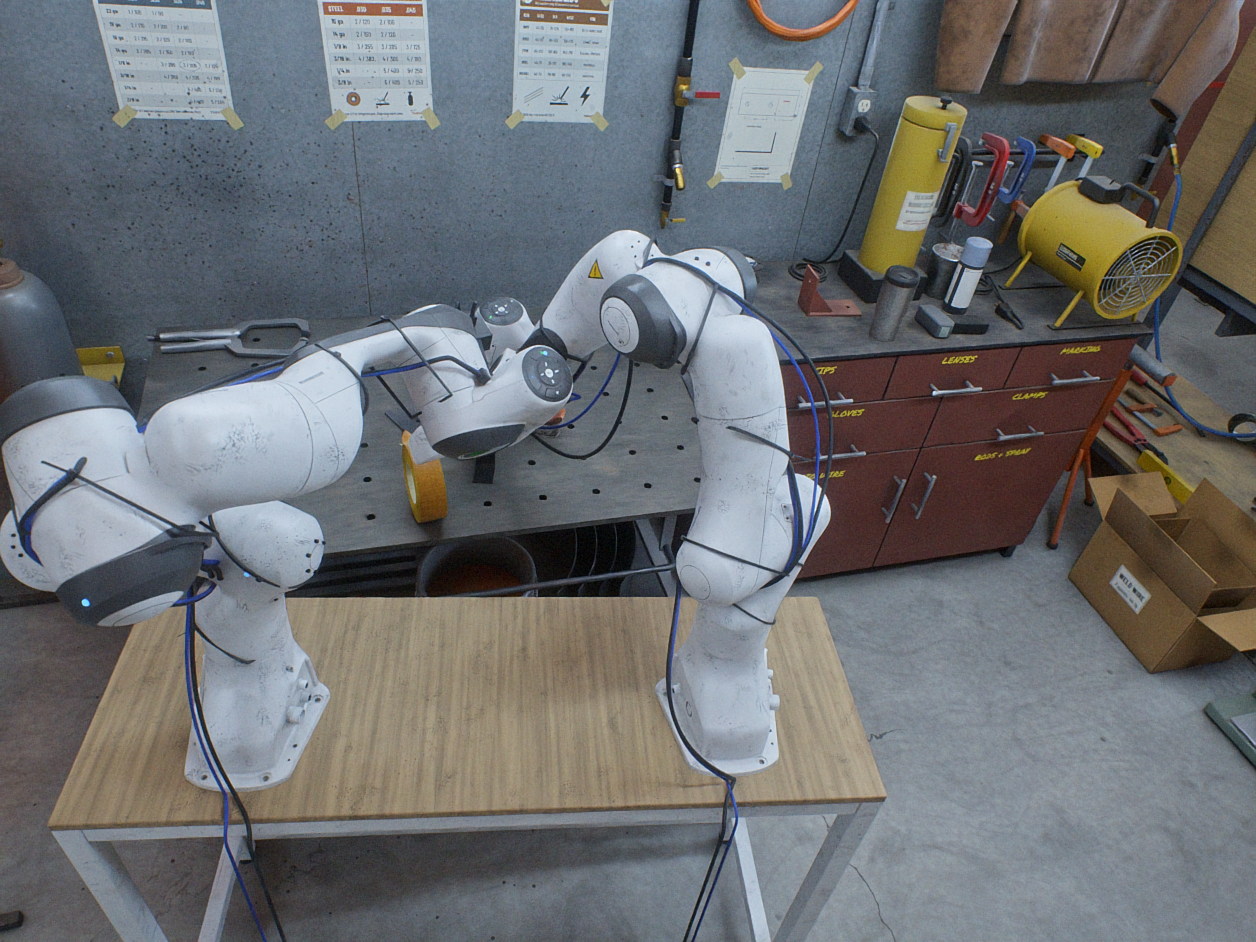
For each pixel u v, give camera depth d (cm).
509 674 134.0
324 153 191.8
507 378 97.5
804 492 114.6
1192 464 307.2
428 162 199.4
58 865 186.0
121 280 197.5
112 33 166.8
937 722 237.6
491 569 200.8
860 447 232.7
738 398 100.5
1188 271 273.7
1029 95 232.0
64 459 68.6
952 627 265.3
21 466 68.7
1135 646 262.7
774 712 133.5
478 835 200.3
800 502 109.3
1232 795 229.1
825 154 226.5
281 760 118.3
